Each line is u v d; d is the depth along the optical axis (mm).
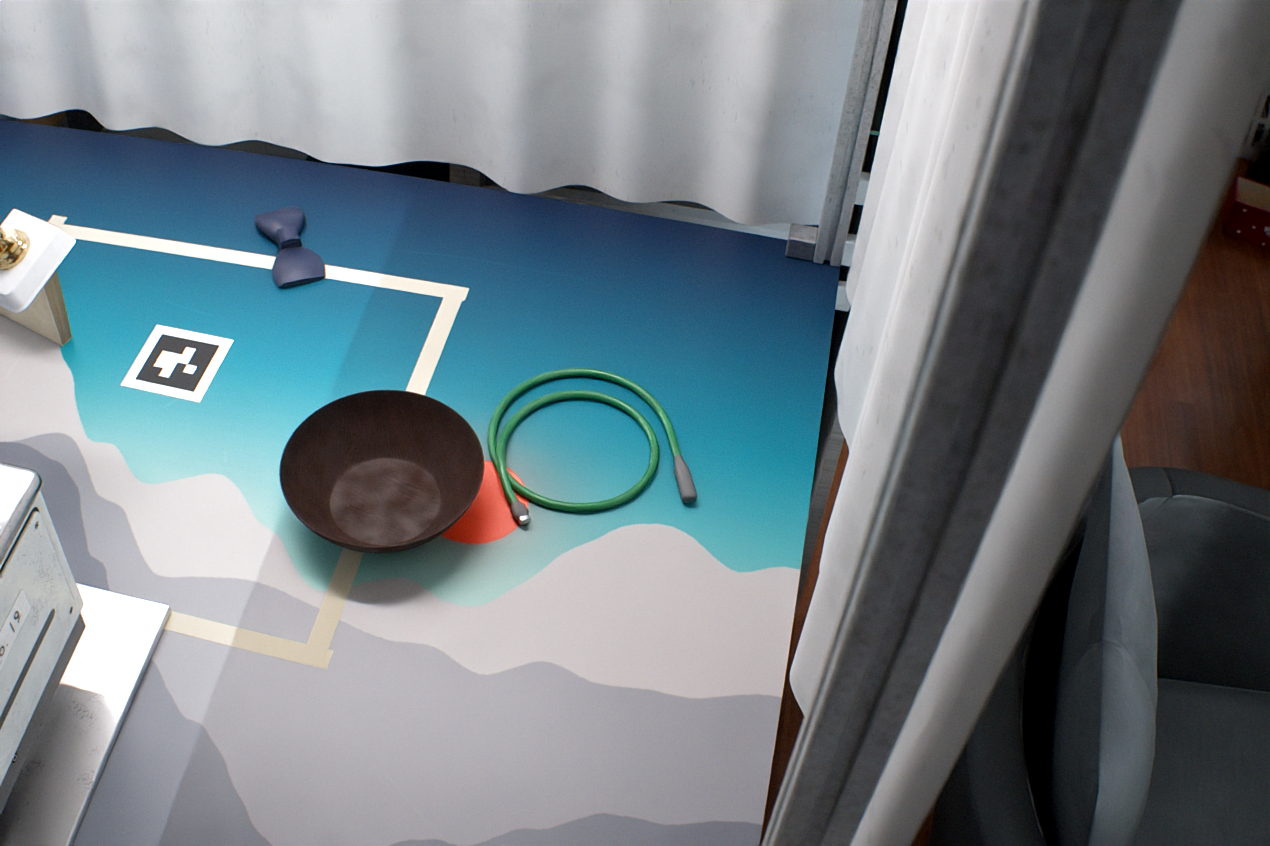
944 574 418
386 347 1389
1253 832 1433
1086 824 1105
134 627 1141
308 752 1091
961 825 1265
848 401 1334
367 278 1452
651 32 1398
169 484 1256
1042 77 291
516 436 1325
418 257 1479
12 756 962
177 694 1113
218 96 1537
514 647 1173
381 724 1114
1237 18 289
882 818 579
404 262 1472
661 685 1159
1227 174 300
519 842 1055
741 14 1373
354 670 1145
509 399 1346
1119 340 358
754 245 1530
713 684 1163
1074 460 389
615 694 1150
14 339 1361
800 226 1515
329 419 1271
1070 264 326
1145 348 344
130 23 1494
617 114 1484
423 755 1098
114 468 1262
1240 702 1562
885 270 1206
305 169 1564
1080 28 280
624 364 1397
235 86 1536
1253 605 1556
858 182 1430
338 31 1445
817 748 502
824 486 1945
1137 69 284
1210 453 2472
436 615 1187
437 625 1181
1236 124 292
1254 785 1473
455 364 1381
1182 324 2699
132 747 1077
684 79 1448
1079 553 1431
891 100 1301
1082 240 320
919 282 827
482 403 1349
